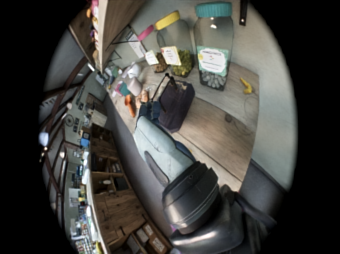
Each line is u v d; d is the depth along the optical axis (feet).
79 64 4.574
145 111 0.316
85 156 3.097
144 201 3.821
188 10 0.453
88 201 2.068
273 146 0.648
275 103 0.346
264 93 0.471
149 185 3.963
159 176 0.220
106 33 0.405
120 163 5.315
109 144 5.840
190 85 0.791
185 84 0.830
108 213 1.909
